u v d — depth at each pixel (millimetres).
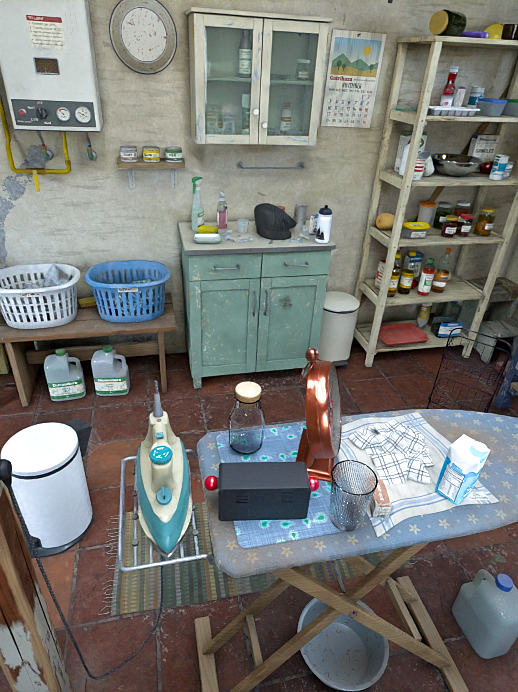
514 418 1250
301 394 2737
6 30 1830
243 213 2663
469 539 1942
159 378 2805
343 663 1515
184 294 2729
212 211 2618
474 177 2589
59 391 2542
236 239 2394
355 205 2791
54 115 2007
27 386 2543
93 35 2089
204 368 2631
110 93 2217
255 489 883
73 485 1733
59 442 1708
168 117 2324
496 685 1490
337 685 1371
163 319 2512
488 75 2567
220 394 2702
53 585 1695
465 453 931
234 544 886
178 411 2551
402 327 3212
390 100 2486
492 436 1184
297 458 1073
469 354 3156
